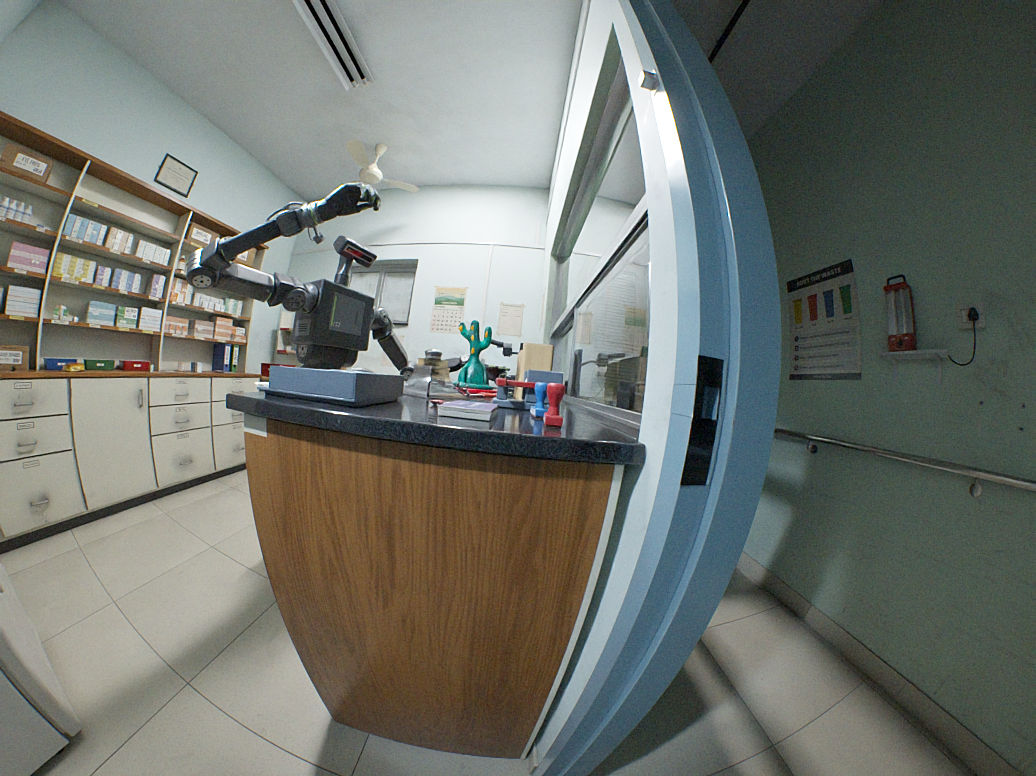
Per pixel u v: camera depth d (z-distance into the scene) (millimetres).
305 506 306
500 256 2329
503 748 337
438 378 659
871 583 375
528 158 1864
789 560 848
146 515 716
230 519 1087
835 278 715
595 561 300
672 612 203
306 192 2131
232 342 1679
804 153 653
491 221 2311
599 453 281
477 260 2336
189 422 1181
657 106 207
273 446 303
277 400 300
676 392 231
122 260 599
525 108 1311
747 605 843
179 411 1094
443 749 344
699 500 205
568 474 295
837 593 511
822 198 661
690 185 189
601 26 327
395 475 300
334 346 895
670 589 210
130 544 487
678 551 208
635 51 215
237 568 778
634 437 322
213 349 1605
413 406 421
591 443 281
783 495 1016
